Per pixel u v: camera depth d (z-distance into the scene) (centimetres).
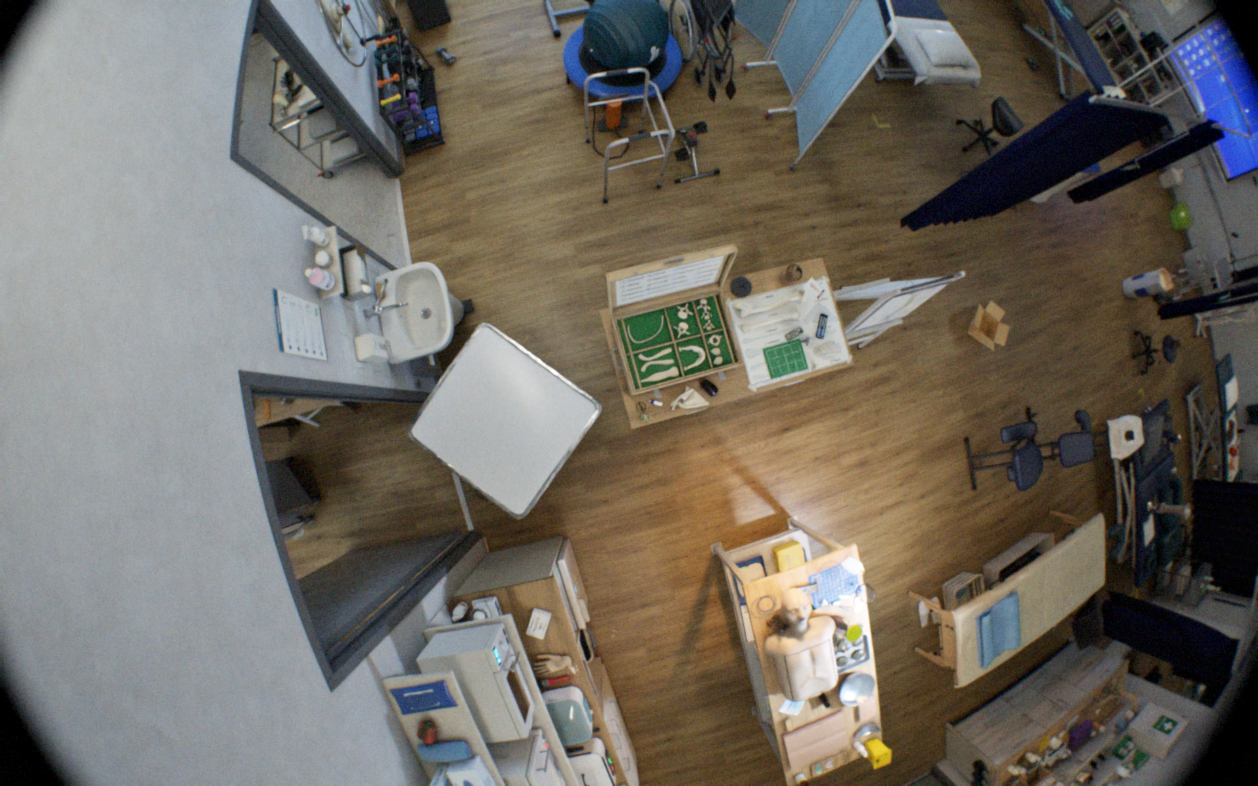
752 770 314.0
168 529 78.1
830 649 219.5
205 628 78.2
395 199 339.7
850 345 345.0
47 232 51.7
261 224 145.1
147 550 69.5
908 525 335.9
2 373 39.1
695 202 348.6
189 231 104.3
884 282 282.8
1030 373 351.7
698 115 355.2
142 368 81.1
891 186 358.4
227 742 67.1
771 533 331.4
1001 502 340.9
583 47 335.2
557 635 233.4
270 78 345.1
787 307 262.6
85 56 53.2
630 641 320.9
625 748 269.5
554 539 319.6
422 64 350.6
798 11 278.7
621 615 322.4
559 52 355.7
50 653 33.8
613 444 332.1
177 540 79.9
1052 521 341.9
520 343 335.0
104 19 55.8
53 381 52.9
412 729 141.6
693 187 349.6
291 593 116.4
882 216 355.4
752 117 357.3
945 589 326.1
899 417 342.4
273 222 153.7
